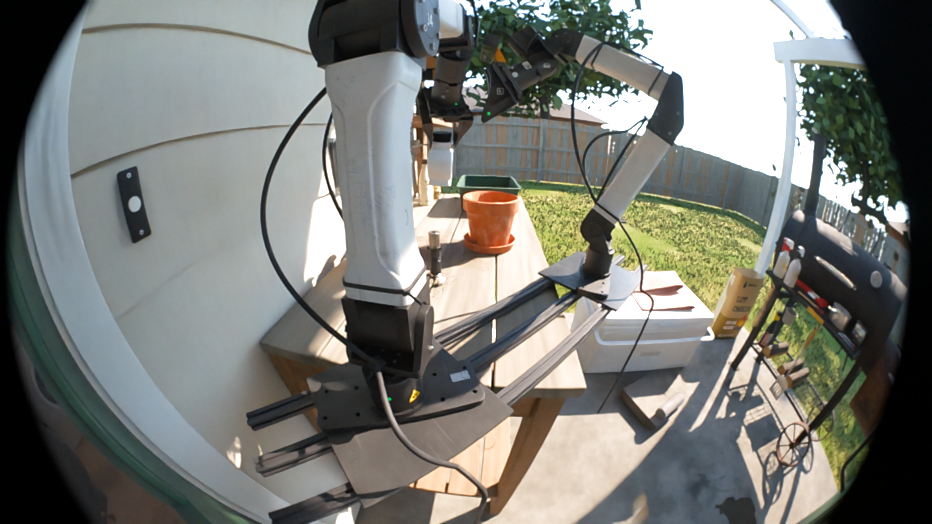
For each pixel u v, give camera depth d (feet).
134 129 0.432
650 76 1.064
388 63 0.470
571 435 3.402
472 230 2.414
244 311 1.228
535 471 2.938
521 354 1.301
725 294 4.530
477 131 22.955
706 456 2.353
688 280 7.432
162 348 0.668
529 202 16.423
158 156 0.608
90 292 0.301
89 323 0.282
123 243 0.486
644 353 4.138
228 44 0.763
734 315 4.308
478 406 0.940
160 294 0.694
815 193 1.806
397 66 0.480
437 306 1.688
